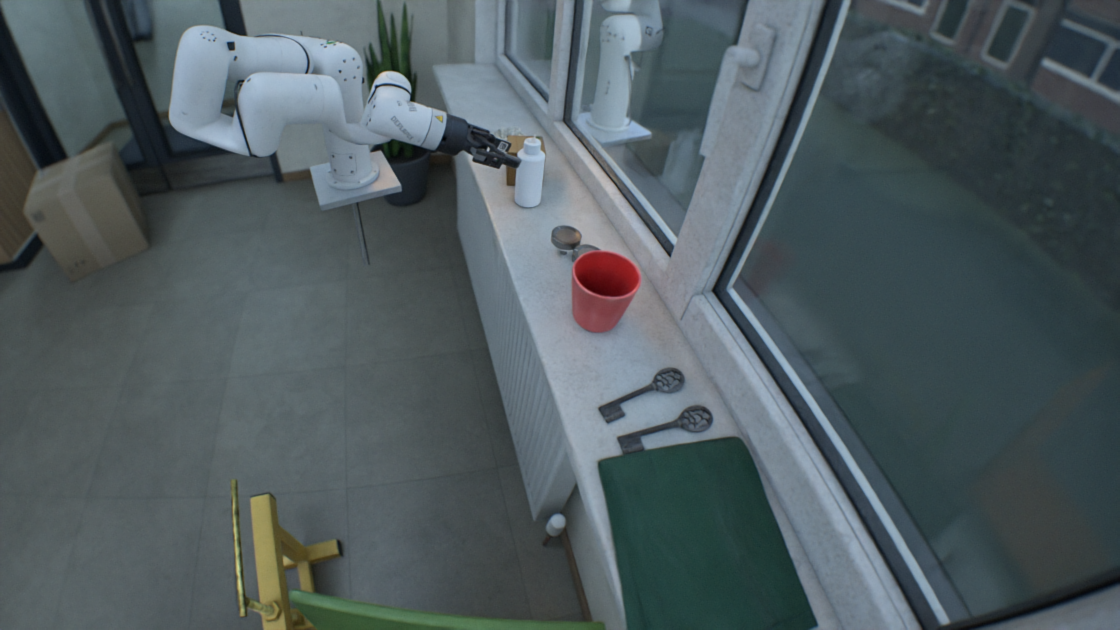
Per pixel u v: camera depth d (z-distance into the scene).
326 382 1.658
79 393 1.561
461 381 1.661
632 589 0.404
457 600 1.085
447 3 2.227
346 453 1.439
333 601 0.461
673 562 0.420
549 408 0.900
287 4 2.087
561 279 0.784
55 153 2.384
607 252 0.692
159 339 1.802
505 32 1.588
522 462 1.238
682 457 0.507
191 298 1.998
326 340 1.814
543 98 1.293
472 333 1.836
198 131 0.652
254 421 1.520
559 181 1.028
